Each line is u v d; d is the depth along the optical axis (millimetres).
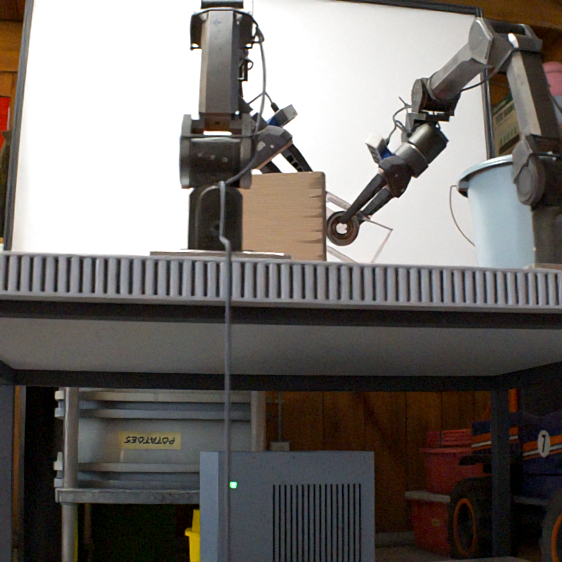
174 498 2203
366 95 2265
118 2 2201
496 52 1184
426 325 957
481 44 1214
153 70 2181
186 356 1634
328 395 4365
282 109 1468
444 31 2344
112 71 2162
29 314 876
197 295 863
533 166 1059
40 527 3273
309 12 2285
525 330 1287
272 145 1447
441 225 2230
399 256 2195
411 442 4395
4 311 867
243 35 1122
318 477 1457
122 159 2124
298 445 4290
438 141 1498
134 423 2317
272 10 2268
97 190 2099
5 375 1803
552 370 1821
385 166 1465
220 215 946
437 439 4018
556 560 2464
